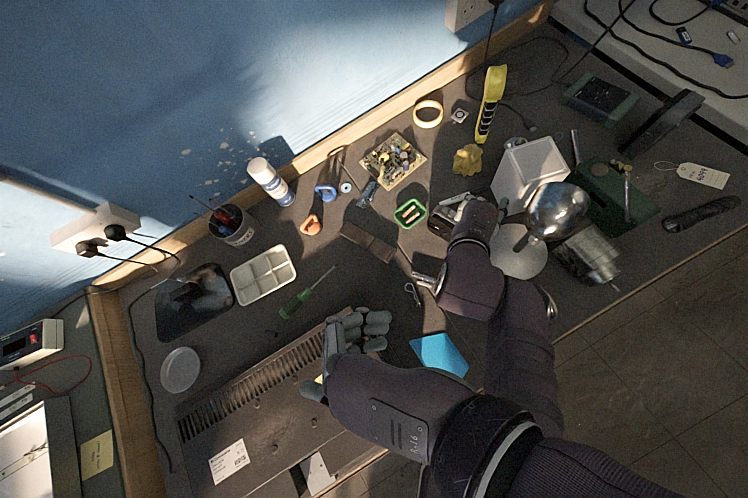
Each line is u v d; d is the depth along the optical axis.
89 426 0.710
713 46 0.778
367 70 0.760
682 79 0.765
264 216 0.881
